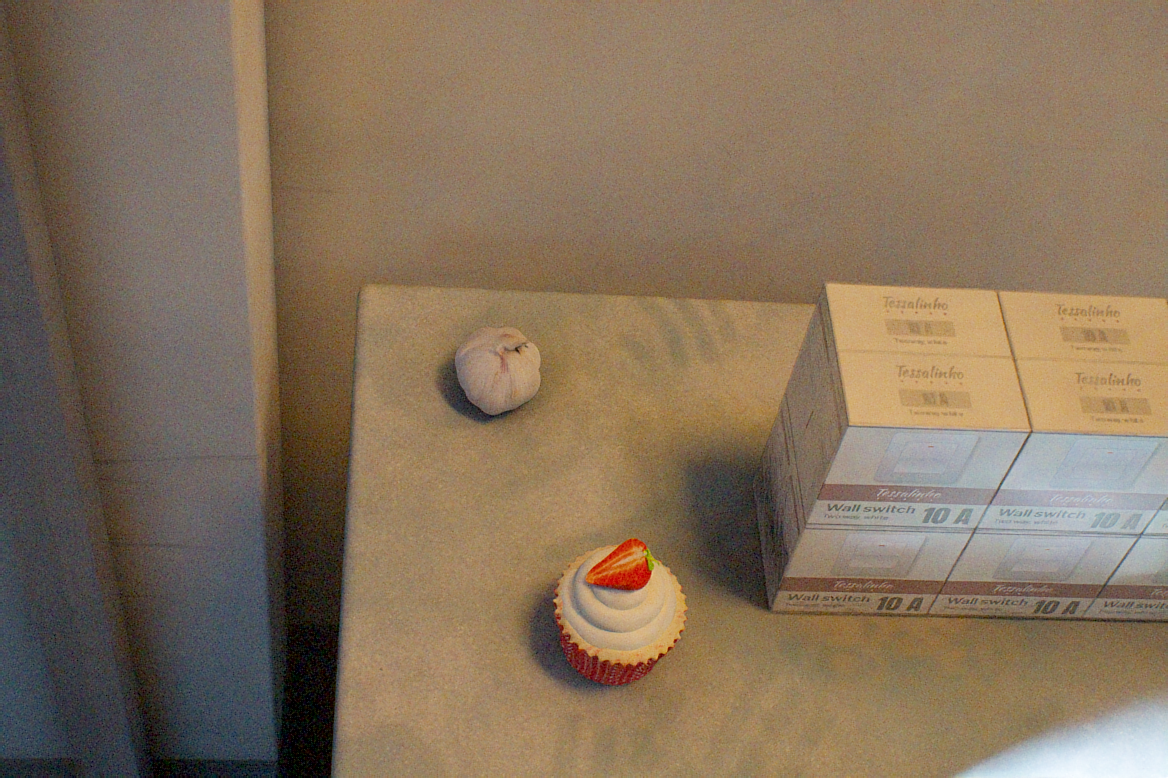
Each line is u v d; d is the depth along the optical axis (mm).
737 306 1039
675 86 1007
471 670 865
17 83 805
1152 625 935
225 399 1019
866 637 907
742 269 1145
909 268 1152
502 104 1013
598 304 1025
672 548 925
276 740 1402
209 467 1076
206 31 790
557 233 1107
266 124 994
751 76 1004
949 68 1006
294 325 1171
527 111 1018
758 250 1130
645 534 929
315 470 1315
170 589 1195
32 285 867
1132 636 929
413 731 840
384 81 994
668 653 885
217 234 902
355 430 948
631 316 1023
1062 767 874
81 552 1075
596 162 1056
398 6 949
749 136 1044
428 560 901
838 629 907
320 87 995
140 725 1334
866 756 864
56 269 918
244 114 843
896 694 888
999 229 1124
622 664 835
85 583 1106
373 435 946
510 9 954
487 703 855
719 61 993
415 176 1058
